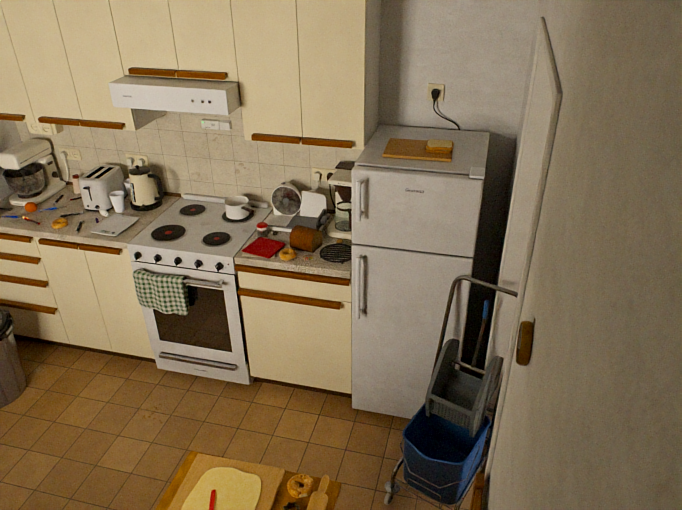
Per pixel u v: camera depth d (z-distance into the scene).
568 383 0.720
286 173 3.214
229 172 3.304
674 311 0.386
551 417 0.811
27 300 3.449
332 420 3.142
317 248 2.919
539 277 1.162
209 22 2.554
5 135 3.441
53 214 3.281
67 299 3.355
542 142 2.156
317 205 3.108
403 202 2.438
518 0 2.499
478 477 1.751
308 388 3.328
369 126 2.736
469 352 3.548
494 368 2.479
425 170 2.408
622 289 0.523
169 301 3.012
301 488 1.878
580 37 1.012
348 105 2.590
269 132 2.757
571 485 0.629
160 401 3.275
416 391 2.975
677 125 0.429
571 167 0.923
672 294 0.394
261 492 1.880
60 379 3.437
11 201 3.364
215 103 2.597
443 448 2.824
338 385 3.164
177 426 3.115
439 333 2.746
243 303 3.028
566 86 1.121
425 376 2.907
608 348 0.546
